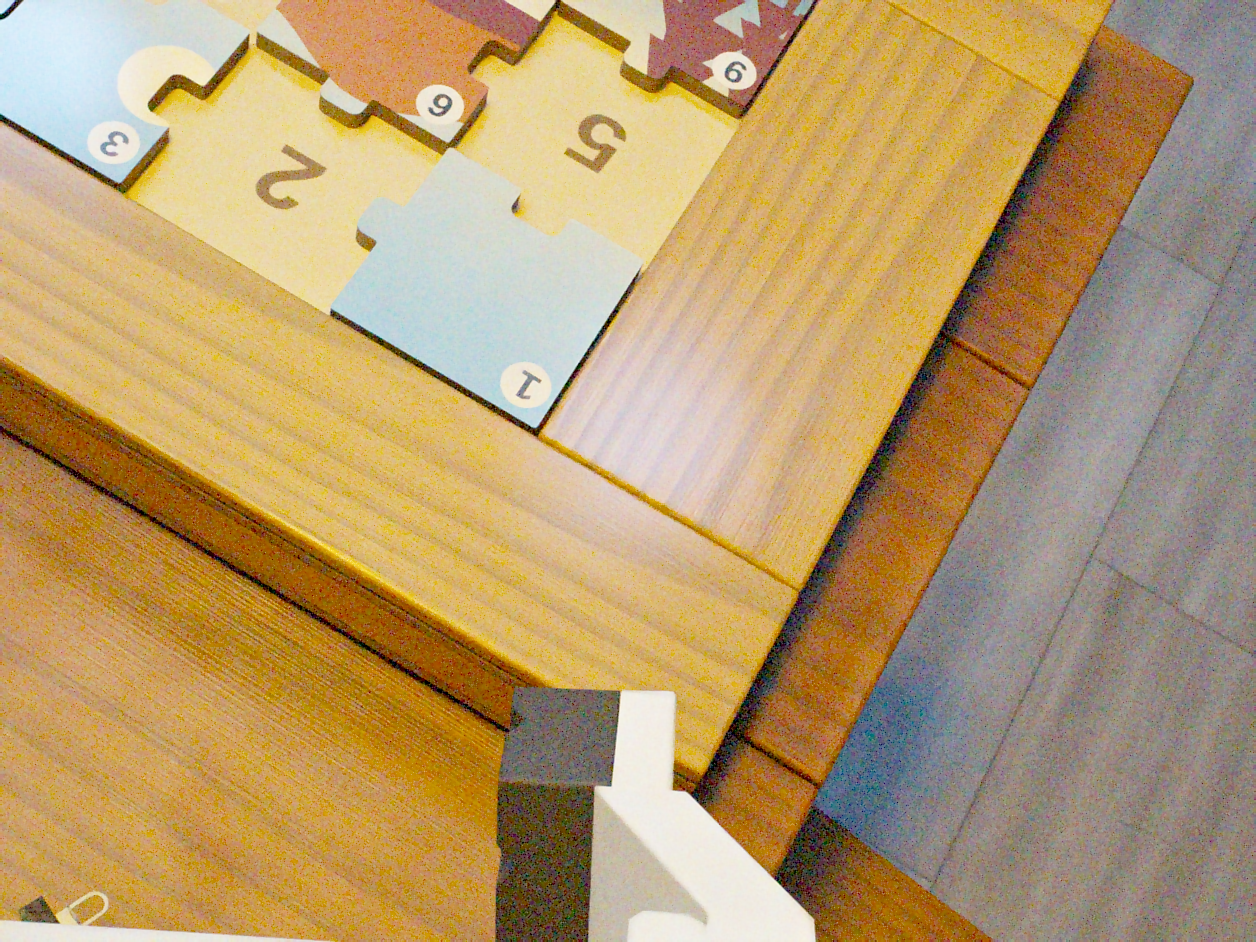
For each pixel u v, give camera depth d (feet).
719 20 2.197
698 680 1.834
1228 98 5.907
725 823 1.945
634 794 0.530
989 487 5.105
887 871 3.000
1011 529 5.062
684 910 0.494
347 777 1.883
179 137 2.004
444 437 1.889
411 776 1.897
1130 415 5.306
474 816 1.893
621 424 1.938
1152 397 5.348
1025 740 4.801
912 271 2.100
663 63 2.152
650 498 1.910
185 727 1.870
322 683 1.919
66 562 1.917
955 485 2.180
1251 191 5.761
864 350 2.041
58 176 1.924
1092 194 2.411
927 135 2.188
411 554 1.827
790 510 1.937
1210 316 5.518
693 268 2.040
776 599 1.889
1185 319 5.494
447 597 1.816
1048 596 4.997
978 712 4.807
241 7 2.093
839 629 2.069
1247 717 4.967
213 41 2.035
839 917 2.950
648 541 1.887
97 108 1.968
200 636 1.913
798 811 1.968
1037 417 5.236
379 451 1.867
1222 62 5.968
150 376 1.850
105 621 1.899
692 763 1.796
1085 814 4.748
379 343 1.933
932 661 4.842
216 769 1.859
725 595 1.879
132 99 1.982
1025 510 5.097
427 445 1.881
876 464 2.170
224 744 1.871
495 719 1.919
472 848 1.879
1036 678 4.884
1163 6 6.019
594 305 1.993
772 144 2.135
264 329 1.899
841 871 2.983
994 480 5.118
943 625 4.894
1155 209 5.650
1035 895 4.626
